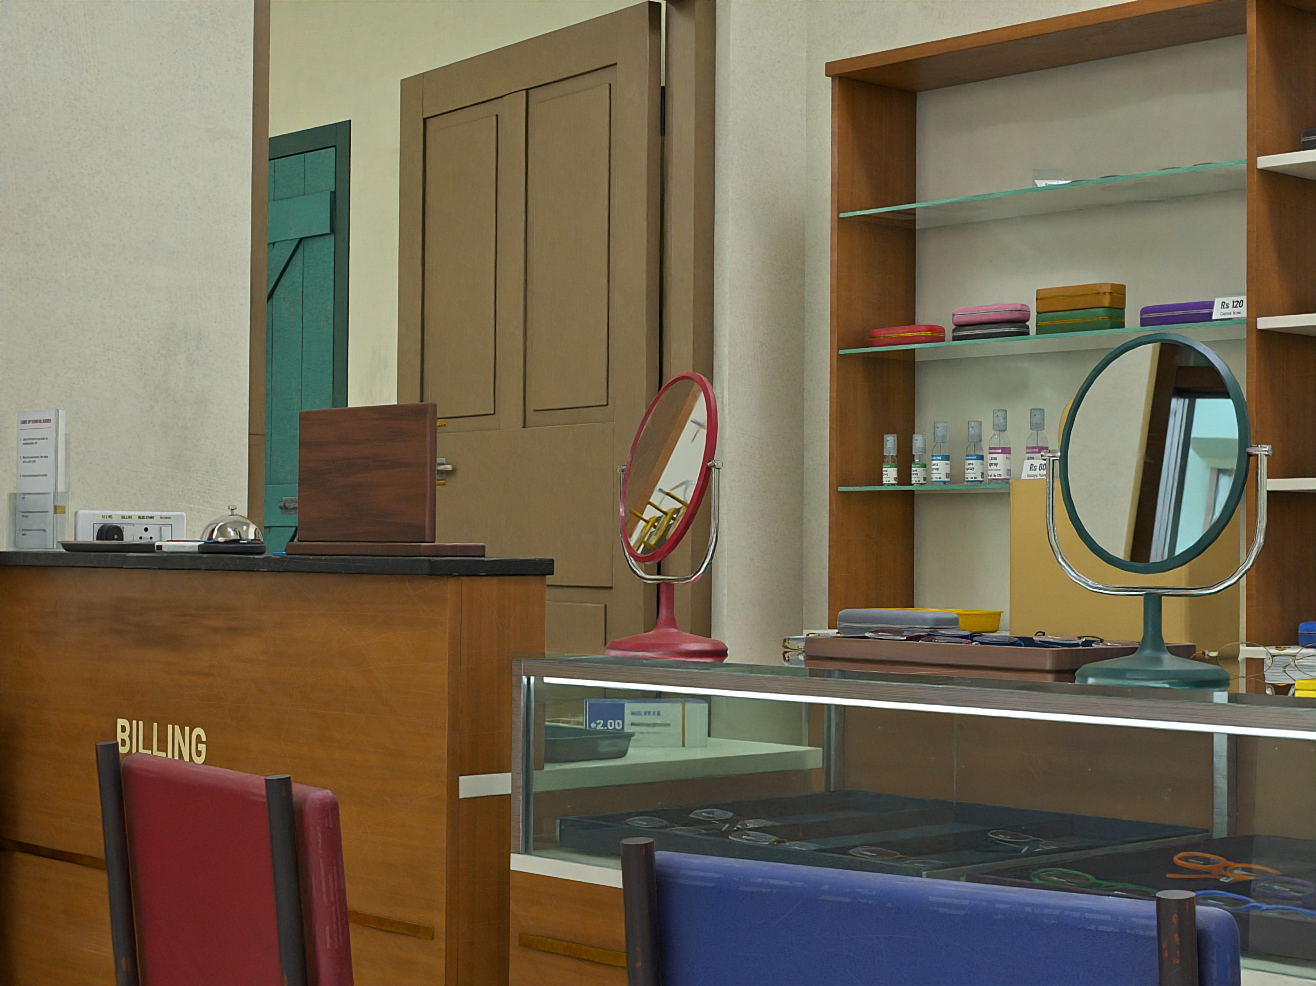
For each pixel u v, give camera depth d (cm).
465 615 257.3
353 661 268.4
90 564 307.3
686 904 137.8
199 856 190.9
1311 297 386.5
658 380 473.1
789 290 478.3
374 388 591.3
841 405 443.3
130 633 305.2
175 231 380.4
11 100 360.8
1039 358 435.5
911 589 456.5
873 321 449.8
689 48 467.5
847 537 444.1
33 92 363.3
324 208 606.1
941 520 452.2
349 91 602.1
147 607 302.2
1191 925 117.1
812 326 479.6
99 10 371.3
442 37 573.6
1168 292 414.7
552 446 498.3
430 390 541.4
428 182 545.2
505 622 261.1
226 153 387.1
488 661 259.4
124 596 306.6
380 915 263.6
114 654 308.1
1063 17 403.2
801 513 480.0
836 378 442.5
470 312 527.5
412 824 259.6
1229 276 405.4
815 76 480.4
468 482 526.1
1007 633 427.4
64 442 334.5
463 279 530.3
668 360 471.9
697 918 137.4
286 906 173.4
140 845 201.3
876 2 468.5
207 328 384.3
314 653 274.2
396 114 586.9
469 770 257.4
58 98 366.3
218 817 187.0
